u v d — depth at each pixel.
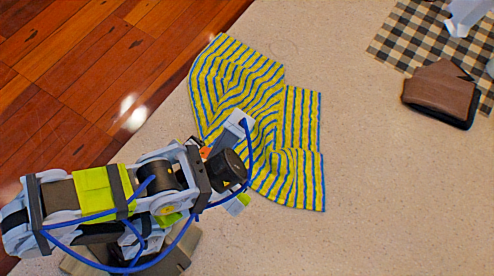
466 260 0.990
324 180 1.075
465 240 1.014
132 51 2.439
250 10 1.353
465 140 1.149
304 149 1.111
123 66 2.384
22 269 0.942
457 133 1.159
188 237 0.978
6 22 2.509
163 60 2.416
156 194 0.726
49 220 0.680
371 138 1.141
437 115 1.166
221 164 0.751
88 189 0.716
